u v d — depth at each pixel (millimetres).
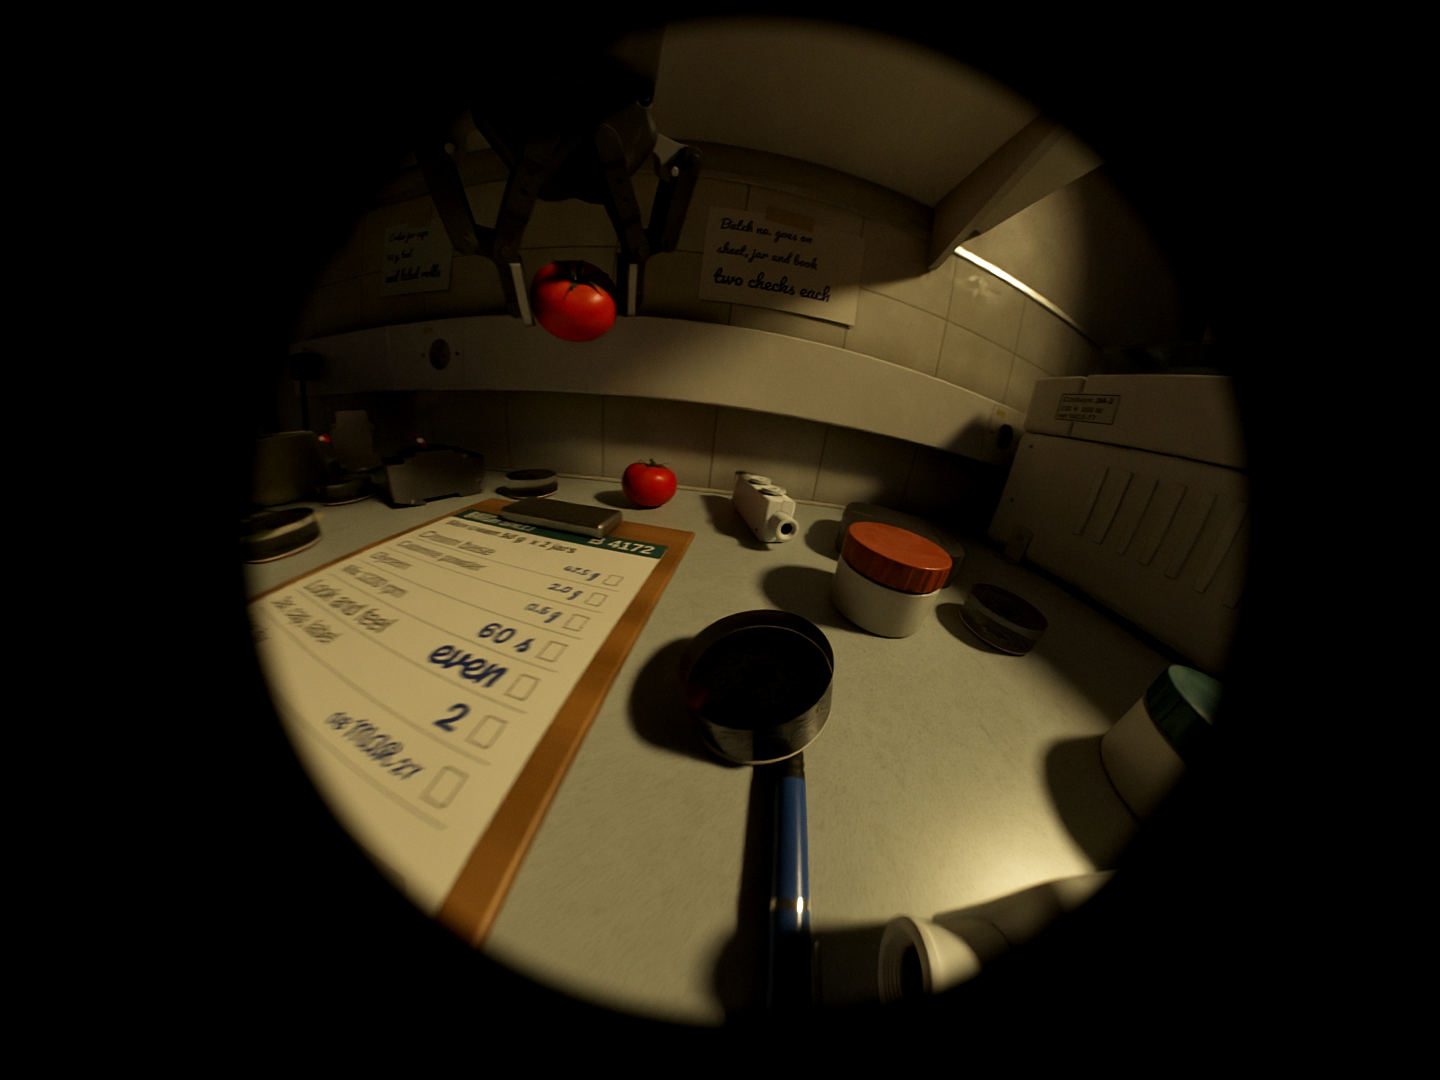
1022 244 263
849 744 85
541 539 176
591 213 228
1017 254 269
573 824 50
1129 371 329
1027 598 203
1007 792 63
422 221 188
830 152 206
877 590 138
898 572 130
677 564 182
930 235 256
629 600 136
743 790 68
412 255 203
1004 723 90
